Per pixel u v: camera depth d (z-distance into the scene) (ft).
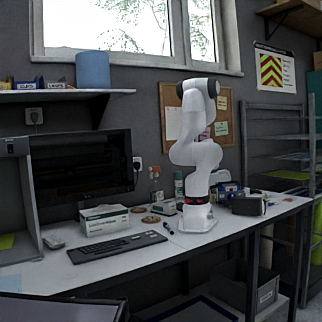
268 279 5.820
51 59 4.459
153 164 5.823
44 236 4.105
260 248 7.275
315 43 9.331
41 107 4.536
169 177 6.067
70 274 2.919
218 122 6.688
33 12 4.698
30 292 2.543
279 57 8.039
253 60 7.359
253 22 7.304
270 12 7.124
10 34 4.139
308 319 5.605
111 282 2.864
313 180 5.583
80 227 4.477
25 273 2.934
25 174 3.507
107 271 2.973
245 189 6.408
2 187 4.092
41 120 4.417
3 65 4.136
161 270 6.137
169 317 5.397
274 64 7.905
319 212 6.917
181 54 6.661
